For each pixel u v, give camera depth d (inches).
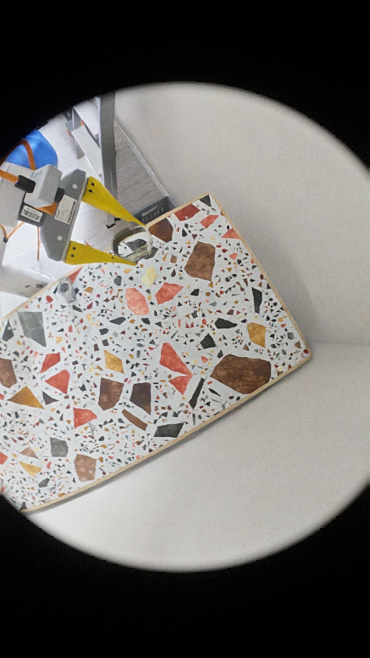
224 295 24.34
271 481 12.54
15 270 21.75
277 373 24.02
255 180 22.42
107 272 24.46
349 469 9.86
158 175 52.06
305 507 9.44
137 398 23.95
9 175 6.12
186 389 23.98
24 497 23.46
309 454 12.77
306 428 15.25
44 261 29.39
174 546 11.21
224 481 14.93
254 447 16.79
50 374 24.06
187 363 24.08
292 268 25.70
